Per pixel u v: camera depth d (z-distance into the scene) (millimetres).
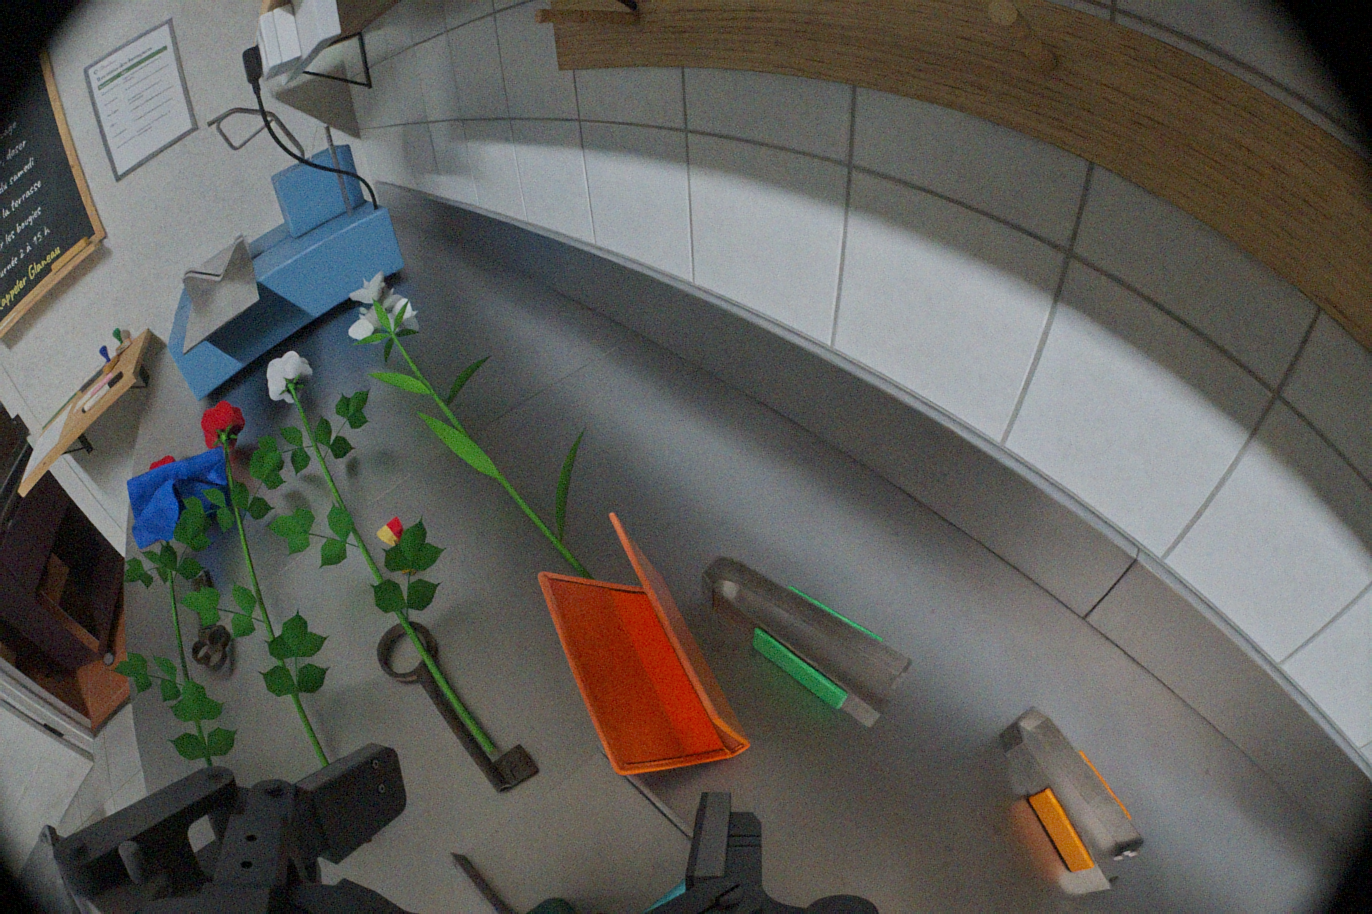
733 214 397
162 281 758
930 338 333
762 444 458
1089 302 227
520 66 447
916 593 356
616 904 208
